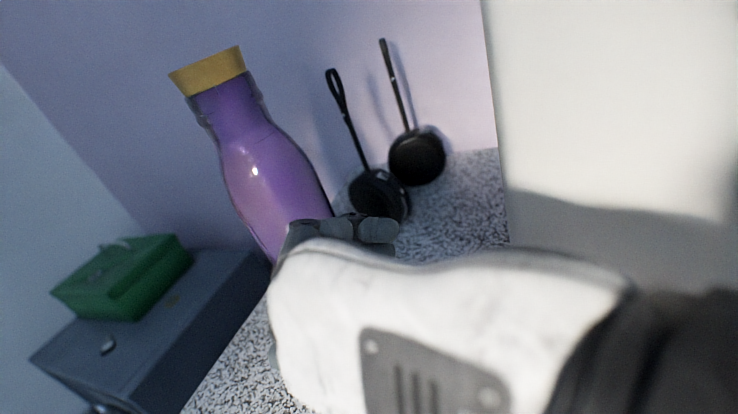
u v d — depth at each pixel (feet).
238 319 2.150
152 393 1.675
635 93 0.337
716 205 0.319
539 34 0.403
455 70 1.293
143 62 1.827
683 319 0.180
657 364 0.177
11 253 2.281
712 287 0.201
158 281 2.155
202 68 0.684
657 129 0.333
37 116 2.442
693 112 0.300
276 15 1.412
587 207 0.455
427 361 0.263
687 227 0.350
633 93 0.338
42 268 2.413
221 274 2.155
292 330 0.362
